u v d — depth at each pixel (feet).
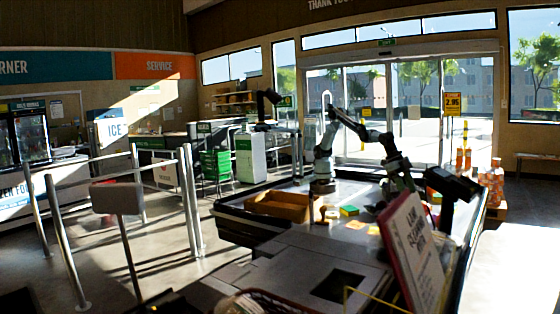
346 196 4.806
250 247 4.284
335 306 2.130
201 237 9.474
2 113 14.816
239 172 17.516
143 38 24.824
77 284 5.991
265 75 24.461
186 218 8.615
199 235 9.387
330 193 5.028
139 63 24.594
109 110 21.091
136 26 24.022
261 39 23.943
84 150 21.325
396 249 1.634
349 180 5.917
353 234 3.445
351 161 21.211
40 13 17.494
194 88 29.937
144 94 25.486
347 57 19.335
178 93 28.441
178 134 19.417
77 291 5.988
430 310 1.754
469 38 14.859
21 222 10.948
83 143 20.427
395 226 1.694
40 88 18.285
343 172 6.356
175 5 26.978
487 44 13.969
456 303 1.858
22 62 16.866
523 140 14.183
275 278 2.580
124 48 23.506
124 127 21.916
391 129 18.943
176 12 27.200
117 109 21.617
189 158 8.871
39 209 11.604
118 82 23.335
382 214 1.655
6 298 2.579
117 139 21.534
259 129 4.004
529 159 14.143
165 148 20.519
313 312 1.655
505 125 14.667
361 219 3.880
